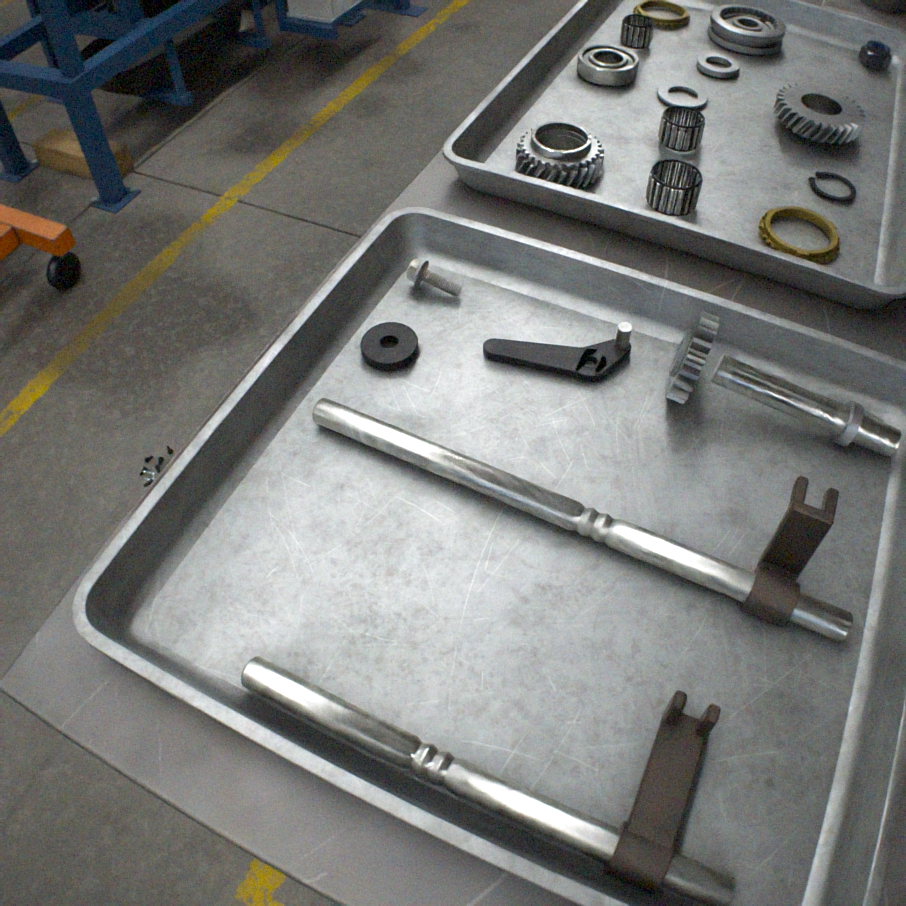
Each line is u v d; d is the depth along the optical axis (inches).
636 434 15.43
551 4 99.74
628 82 23.98
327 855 10.74
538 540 13.95
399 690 12.24
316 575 13.47
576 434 15.41
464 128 20.28
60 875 36.42
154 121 80.96
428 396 15.97
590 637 12.83
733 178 20.96
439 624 12.95
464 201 20.17
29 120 82.52
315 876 10.55
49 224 59.18
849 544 13.92
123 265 65.85
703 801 11.18
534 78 23.38
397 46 91.15
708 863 10.62
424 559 13.69
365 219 69.55
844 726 11.84
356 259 16.93
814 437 15.44
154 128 80.03
